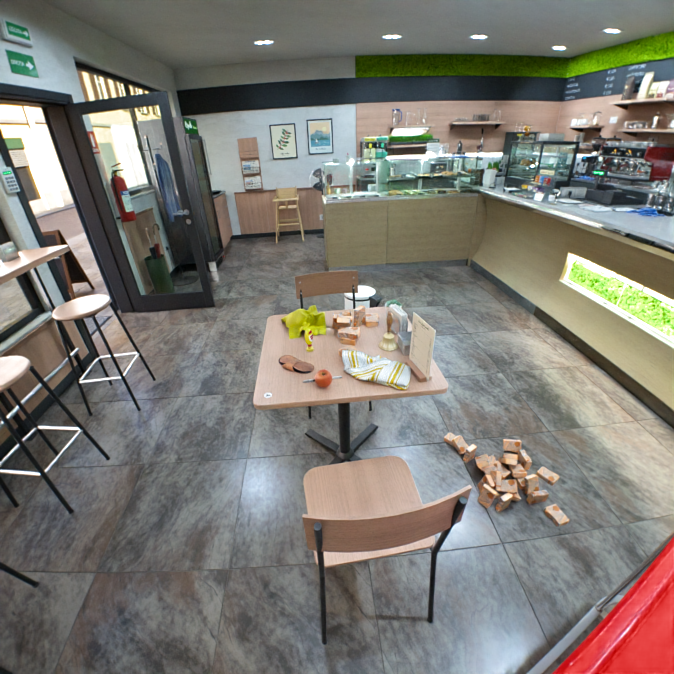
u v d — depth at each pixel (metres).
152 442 1.997
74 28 2.664
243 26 3.452
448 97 5.353
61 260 3.908
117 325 3.426
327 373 1.179
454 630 1.130
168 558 1.399
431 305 3.448
